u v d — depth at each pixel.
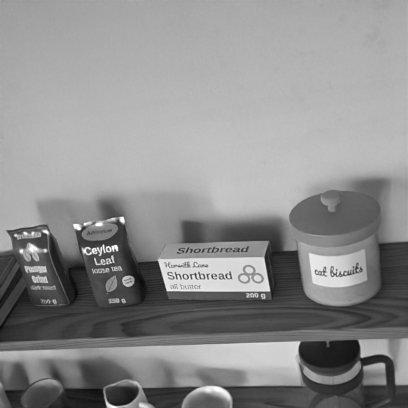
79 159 1.016
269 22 0.840
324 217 0.847
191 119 0.938
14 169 1.053
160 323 0.939
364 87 0.860
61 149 1.013
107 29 0.891
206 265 0.924
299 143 0.923
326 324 0.854
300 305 0.900
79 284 1.084
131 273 0.966
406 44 0.820
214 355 1.185
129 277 0.967
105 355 1.247
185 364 1.214
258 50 0.863
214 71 0.891
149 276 1.054
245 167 0.961
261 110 0.908
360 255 0.834
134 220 1.057
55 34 0.911
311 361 0.970
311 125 0.904
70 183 1.044
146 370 1.246
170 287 0.970
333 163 0.928
